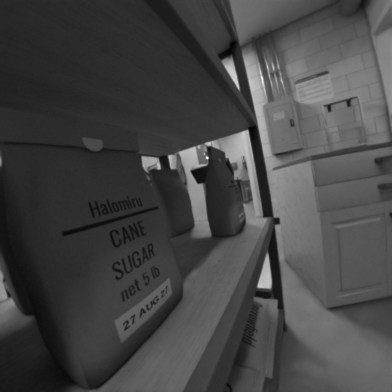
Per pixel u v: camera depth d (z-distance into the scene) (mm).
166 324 216
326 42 1863
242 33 2112
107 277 158
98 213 169
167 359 164
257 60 2237
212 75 308
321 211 762
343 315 732
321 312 787
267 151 2435
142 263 202
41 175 144
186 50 241
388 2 1255
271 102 2199
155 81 302
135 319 179
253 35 2168
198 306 243
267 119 2260
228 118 558
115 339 157
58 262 133
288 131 2159
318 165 746
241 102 448
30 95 252
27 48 175
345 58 1805
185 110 446
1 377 154
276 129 2225
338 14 1743
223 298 250
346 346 588
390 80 1610
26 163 142
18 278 267
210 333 189
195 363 154
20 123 145
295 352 624
